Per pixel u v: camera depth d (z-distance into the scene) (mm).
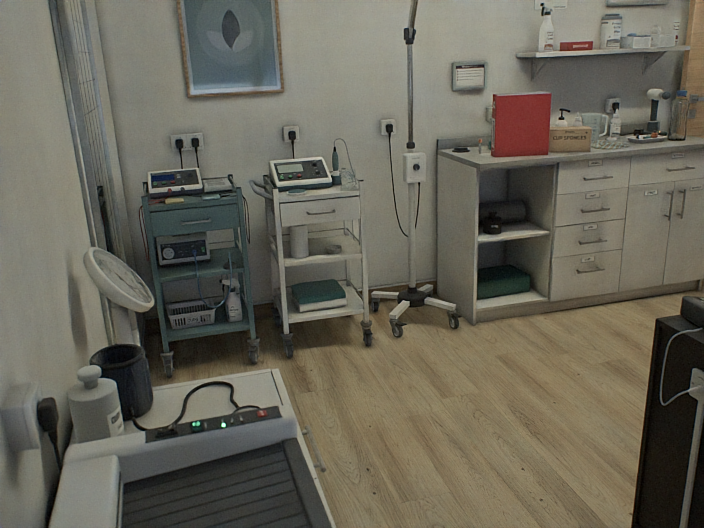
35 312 1223
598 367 3043
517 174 3781
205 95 3321
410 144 3333
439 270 3937
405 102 3627
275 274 3528
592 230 3550
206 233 3255
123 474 923
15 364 1051
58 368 1357
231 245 3610
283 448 962
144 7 3146
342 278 3845
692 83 3895
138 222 3440
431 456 2437
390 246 3865
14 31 1339
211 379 1531
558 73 3817
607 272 3661
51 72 1705
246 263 3087
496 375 3011
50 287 1377
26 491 1025
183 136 3332
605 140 3803
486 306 3554
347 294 3533
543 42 3577
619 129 3835
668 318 1778
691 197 3658
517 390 2873
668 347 1721
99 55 2994
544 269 3618
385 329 3556
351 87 3523
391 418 2699
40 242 1336
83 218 1934
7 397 980
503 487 2249
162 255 3134
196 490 895
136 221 3436
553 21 3713
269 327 3648
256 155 3498
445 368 3097
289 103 3462
